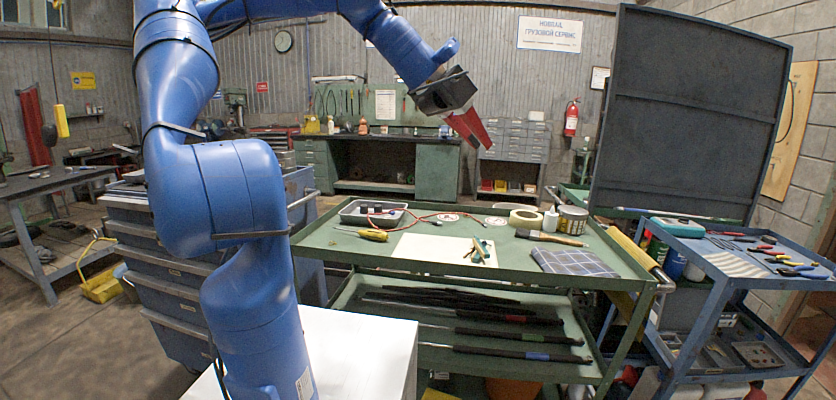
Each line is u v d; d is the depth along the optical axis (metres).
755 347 0.722
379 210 0.985
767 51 0.723
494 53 3.606
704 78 0.824
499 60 3.627
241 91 4.120
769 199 1.421
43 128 2.404
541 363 0.772
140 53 0.218
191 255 0.193
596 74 3.441
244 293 0.226
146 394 0.997
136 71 0.223
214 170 0.187
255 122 4.529
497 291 1.121
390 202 1.023
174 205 0.167
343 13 0.411
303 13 0.388
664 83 0.865
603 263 0.682
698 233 0.801
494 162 4.122
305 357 0.299
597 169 1.004
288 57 4.055
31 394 0.787
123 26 3.847
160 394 1.016
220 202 0.188
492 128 3.622
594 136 3.737
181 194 0.170
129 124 4.324
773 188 1.380
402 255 0.714
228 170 0.193
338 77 3.598
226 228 0.198
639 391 0.829
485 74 3.719
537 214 0.939
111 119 4.035
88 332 1.243
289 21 3.859
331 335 0.455
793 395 0.601
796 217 1.208
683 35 0.791
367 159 4.436
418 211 1.044
